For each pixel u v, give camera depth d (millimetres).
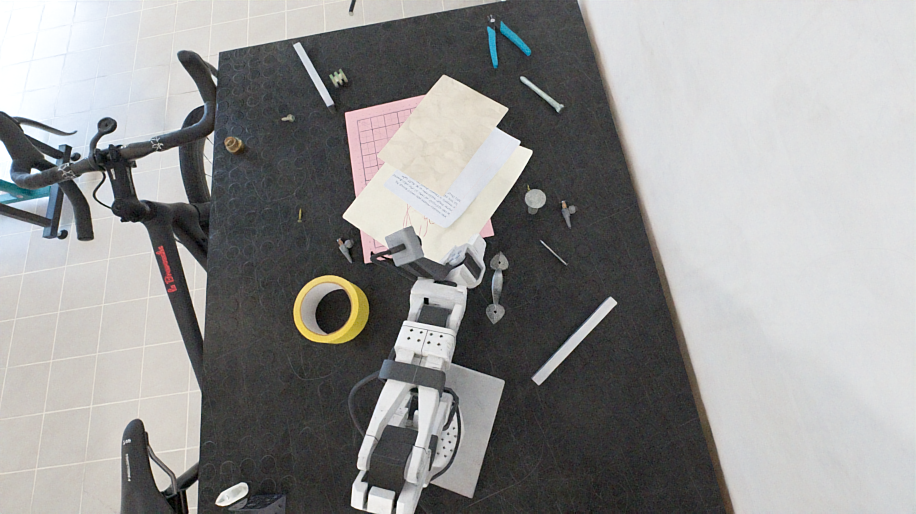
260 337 605
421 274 426
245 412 575
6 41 2070
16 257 1695
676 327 602
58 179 724
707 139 451
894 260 264
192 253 881
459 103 693
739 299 439
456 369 557
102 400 1494
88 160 714
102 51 1996
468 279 437
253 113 723
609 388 550
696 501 505
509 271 607
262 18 1978
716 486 508
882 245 271
